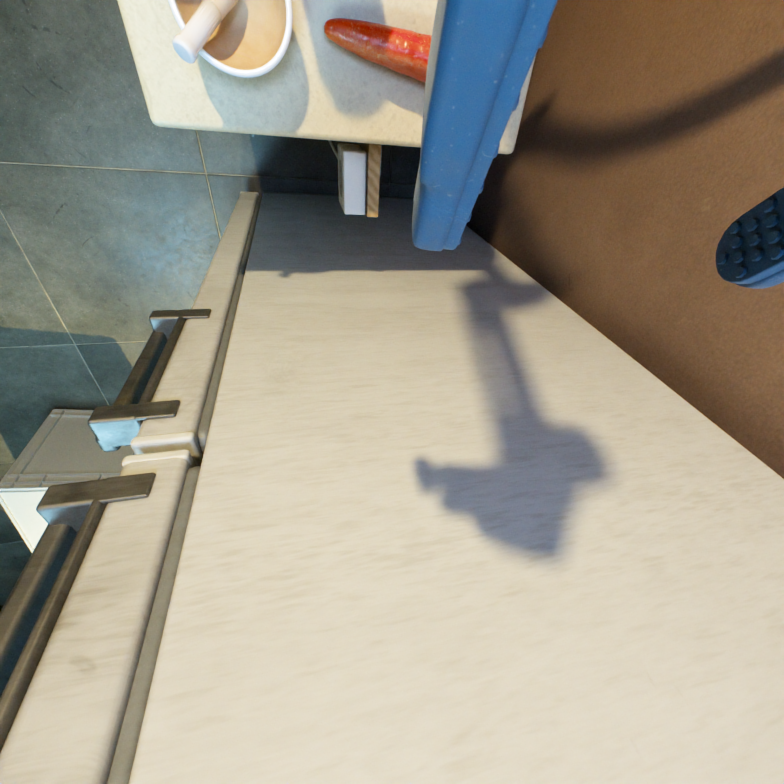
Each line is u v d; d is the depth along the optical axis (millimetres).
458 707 220
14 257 1191
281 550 285
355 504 322
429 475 354
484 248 931
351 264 766
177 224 1238
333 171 1247
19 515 1333
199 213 1233
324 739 205
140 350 1481
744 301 451
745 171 439
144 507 303
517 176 892
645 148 561
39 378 1457
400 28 364
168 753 195
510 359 531
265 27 345
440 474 356
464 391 462
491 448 389
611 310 650
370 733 208
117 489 309
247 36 349
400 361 502
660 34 524
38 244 1184
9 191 1087
